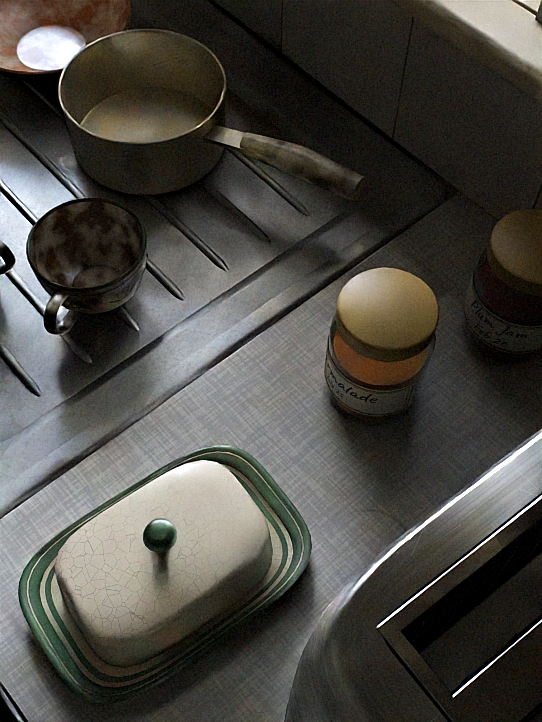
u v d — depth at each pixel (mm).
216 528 550
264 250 742
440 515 409
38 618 556
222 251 741
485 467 631
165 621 523
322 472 628
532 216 621
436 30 620
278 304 703
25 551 595
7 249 667
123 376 669
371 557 596
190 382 669
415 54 713
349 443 640
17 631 567
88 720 540
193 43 779
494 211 747
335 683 373
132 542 545
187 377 668
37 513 609
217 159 782
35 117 820
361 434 644
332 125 810
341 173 682
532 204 707
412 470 629
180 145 727
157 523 528
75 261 711
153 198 767
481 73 669
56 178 781
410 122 766
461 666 442
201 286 722
